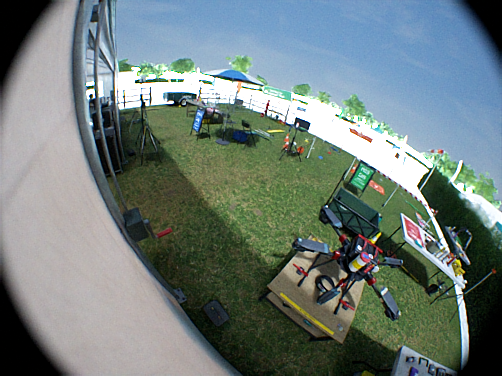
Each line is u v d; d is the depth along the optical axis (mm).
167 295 721
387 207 3519
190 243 1640
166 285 837
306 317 829
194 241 1679
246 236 1939
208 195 2404
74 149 165
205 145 3925
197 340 510
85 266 104
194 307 1072
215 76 3641
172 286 1168
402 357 311
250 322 1077
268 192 2847
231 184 2782
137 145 3151
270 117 9768
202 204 2211
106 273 156
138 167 2478
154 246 1447
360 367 629
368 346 823
